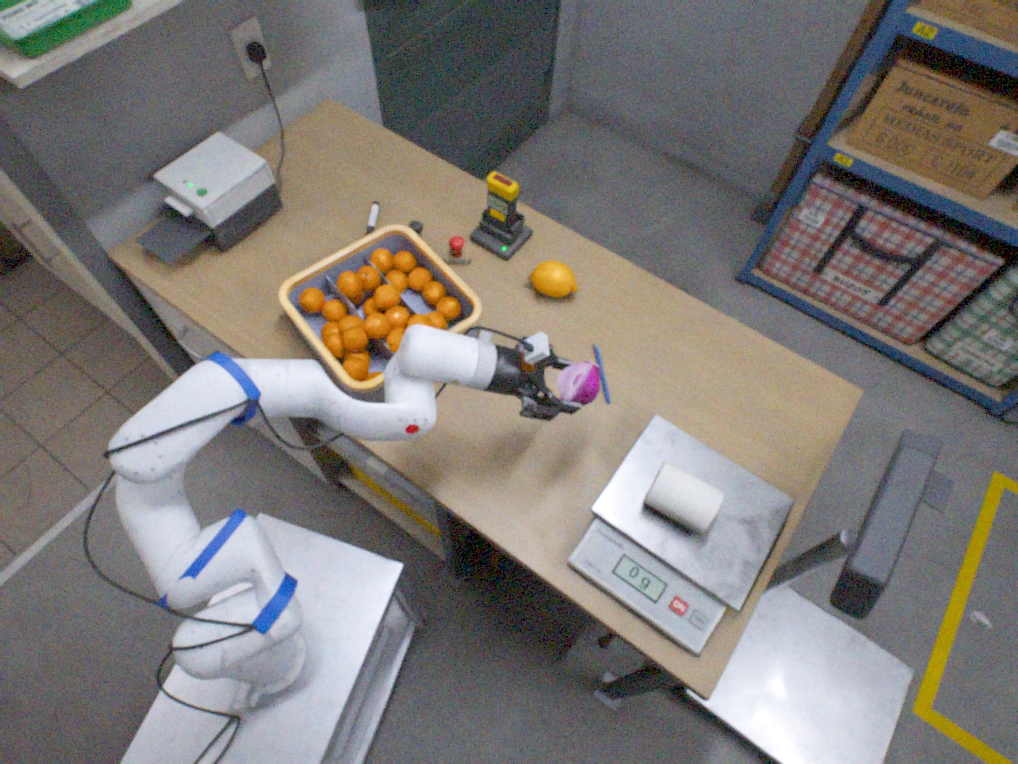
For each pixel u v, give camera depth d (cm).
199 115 137.6
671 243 250.7
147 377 212.1
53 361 214.0
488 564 184.6
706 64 236.9
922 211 191.8
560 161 272.5
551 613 178.3
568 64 270.6
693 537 102.8
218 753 105.8
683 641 98.2
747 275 237.1
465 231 143.3
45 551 182.2
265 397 86.5
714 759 161.7
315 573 121.2
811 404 123.6
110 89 119.2
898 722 167.4
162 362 174.0
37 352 215.5
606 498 105.7
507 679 169.4
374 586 120.4
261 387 86.2
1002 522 196.6
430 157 155.3
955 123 164.1
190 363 175.7
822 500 198.2
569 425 119.4
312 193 147.7
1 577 178.0
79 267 139.5
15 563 180.0
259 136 154.3
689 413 121.6
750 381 125.7
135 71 121.2
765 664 164.2
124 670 167.3
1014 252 189.4
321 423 153.5
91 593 176.8
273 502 191.8
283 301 119.4
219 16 129.3
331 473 182.9
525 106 259.5
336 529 188.3
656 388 124.2
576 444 117.5
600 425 119.7
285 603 88.5
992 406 213.3
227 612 87.8
